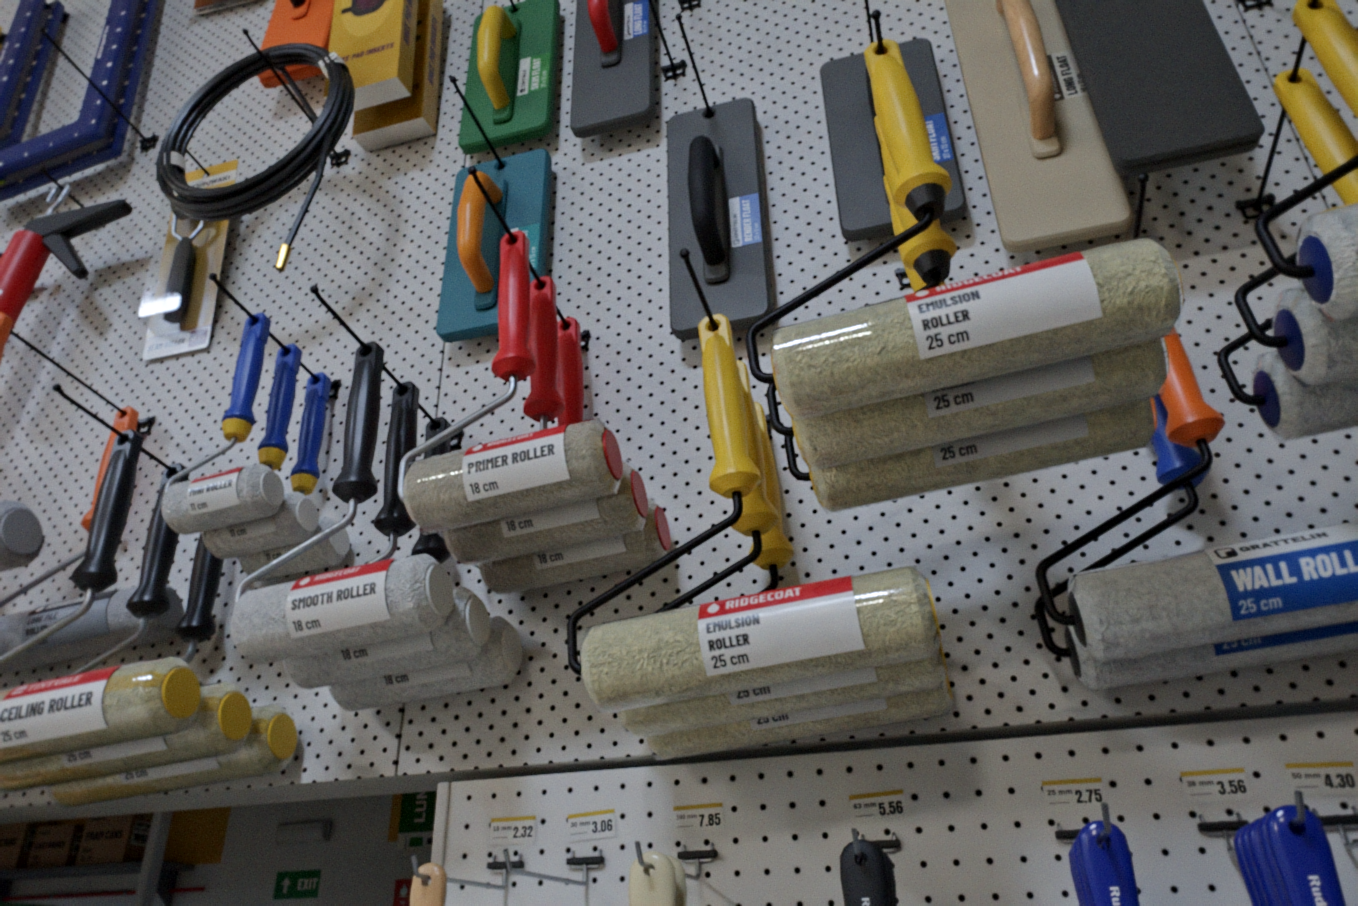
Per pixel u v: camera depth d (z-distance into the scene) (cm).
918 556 86.6
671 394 102.4
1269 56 99.8
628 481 83.6
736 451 76.0
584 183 120.9
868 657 65.1
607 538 88.9
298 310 125.7
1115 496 83.9
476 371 111.9
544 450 78.1
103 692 80.2
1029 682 79.1
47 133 148.8
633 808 83.8
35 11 172.1
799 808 79.8
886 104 73.6
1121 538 82.1
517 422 106.8
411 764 91.8
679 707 73.3
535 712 90.5
